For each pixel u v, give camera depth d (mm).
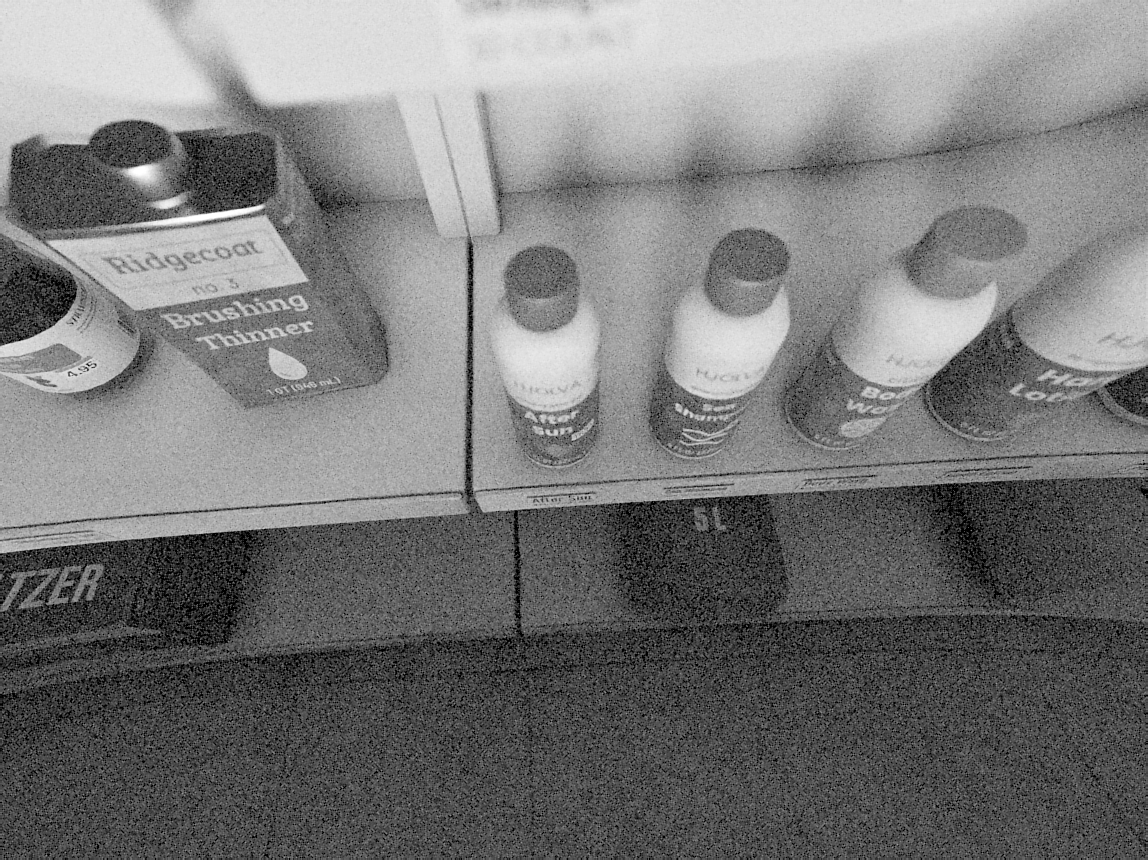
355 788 735
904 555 687
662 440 397
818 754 729
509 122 464
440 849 705
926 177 506
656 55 136
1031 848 699
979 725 739
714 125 477
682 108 462
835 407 358
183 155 293
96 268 306
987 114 494
